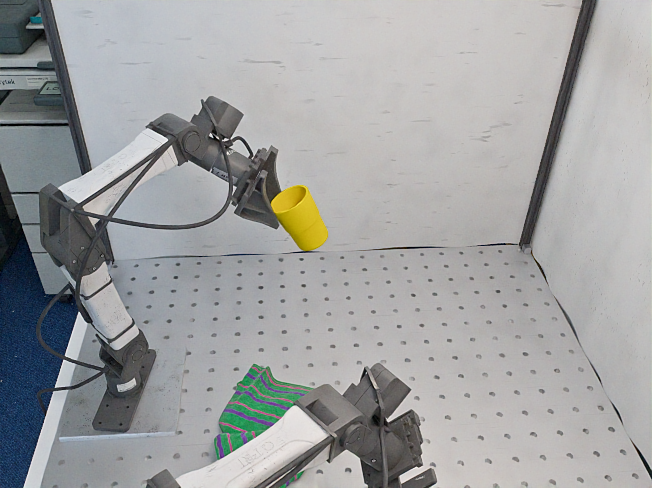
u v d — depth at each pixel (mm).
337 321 1421
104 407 1199
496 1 1252
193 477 690
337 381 1289
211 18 1234
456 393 1265
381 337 1384
